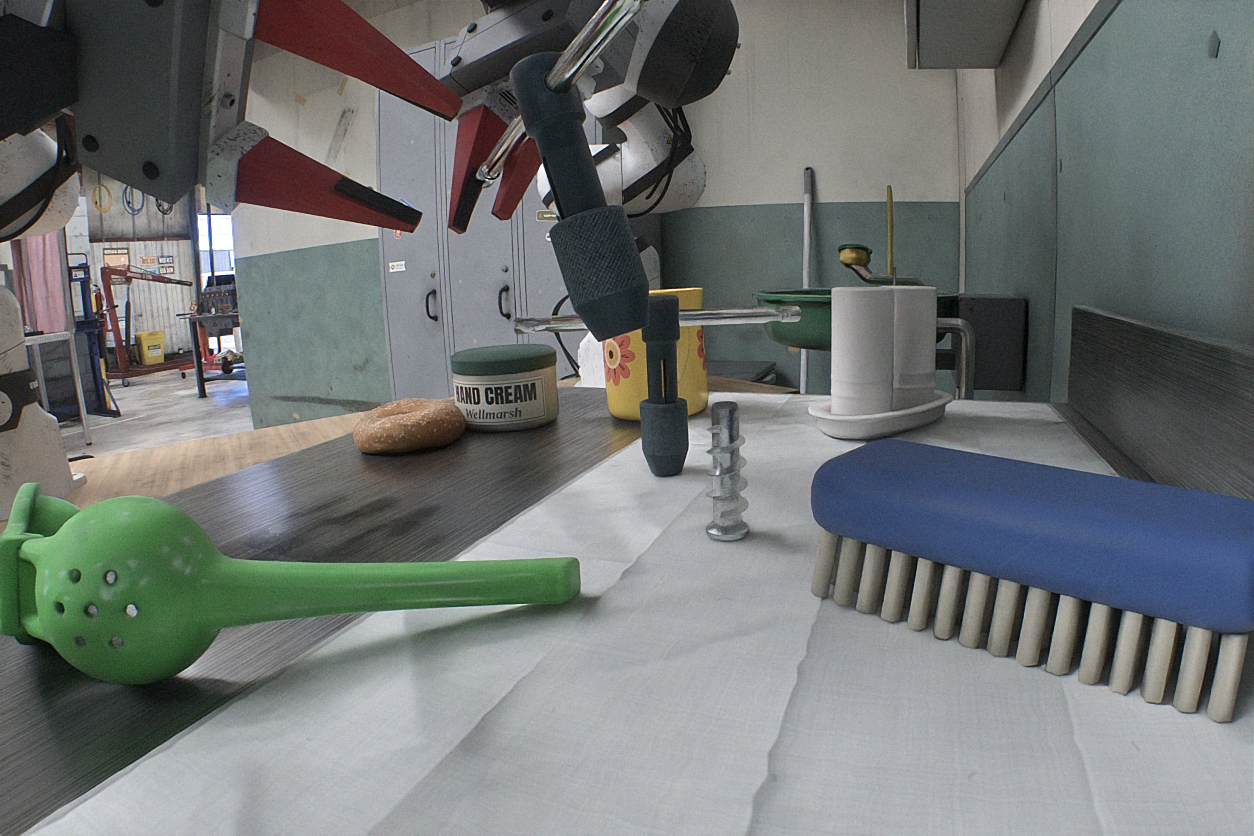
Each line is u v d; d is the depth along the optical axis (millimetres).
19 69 113
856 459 220
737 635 207
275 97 2681
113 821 104
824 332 852
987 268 1303
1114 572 154
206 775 125
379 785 132
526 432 487
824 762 146
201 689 159
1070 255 605
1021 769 137
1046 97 673
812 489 223
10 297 451
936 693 171
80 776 115
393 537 286
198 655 161
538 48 265
